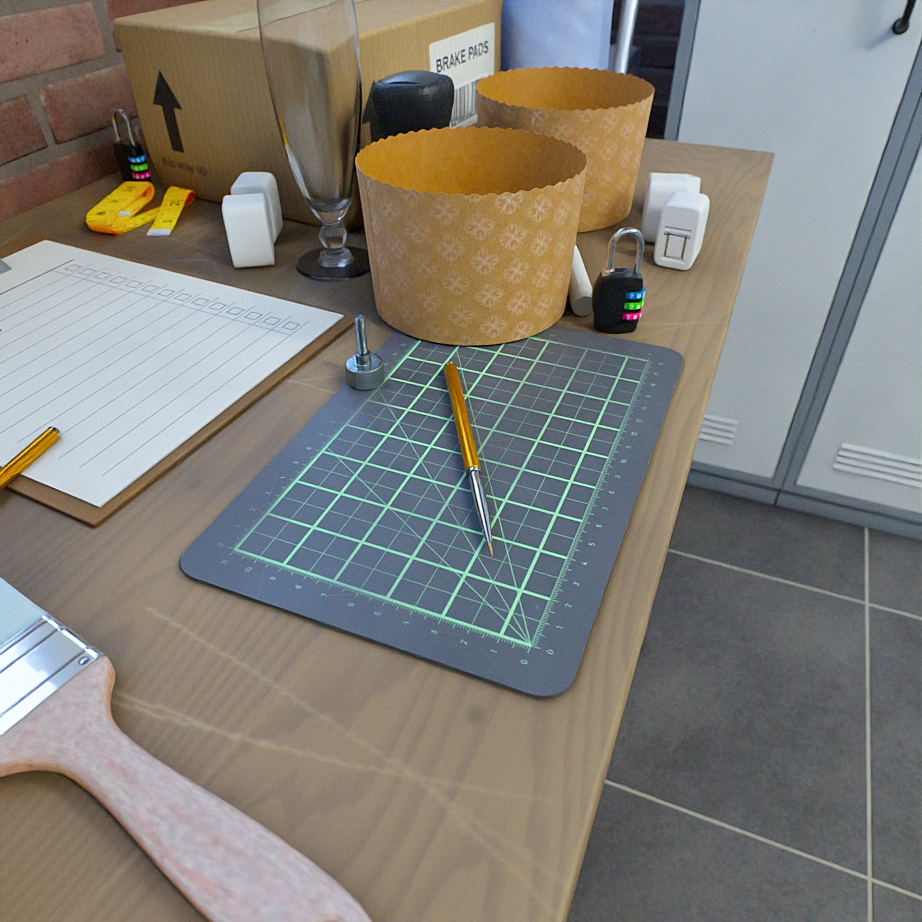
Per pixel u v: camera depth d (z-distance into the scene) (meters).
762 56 1.079
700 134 1.171
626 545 0.341
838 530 1.482
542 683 0.282
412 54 0.617
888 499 1.421
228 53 0.570
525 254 0.438
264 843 0.230
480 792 0.252
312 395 0.436
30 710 0.260
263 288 0.542
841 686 1.207
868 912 0.952
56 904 0.226
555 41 0.714
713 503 1.544
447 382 0.431
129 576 0.328
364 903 0.226
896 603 1.338
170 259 0.581
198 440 0.398
